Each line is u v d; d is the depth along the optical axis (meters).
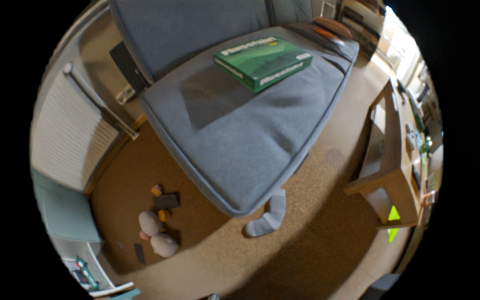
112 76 0.467
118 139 0.763
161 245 0.451
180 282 0.449
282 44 0.365
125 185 0.690
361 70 1.088
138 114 0.805
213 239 0.566
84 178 0.501
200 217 0.613
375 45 0.980
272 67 0.304
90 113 0.401
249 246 0.543
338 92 0.338
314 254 0.482
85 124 0.398
